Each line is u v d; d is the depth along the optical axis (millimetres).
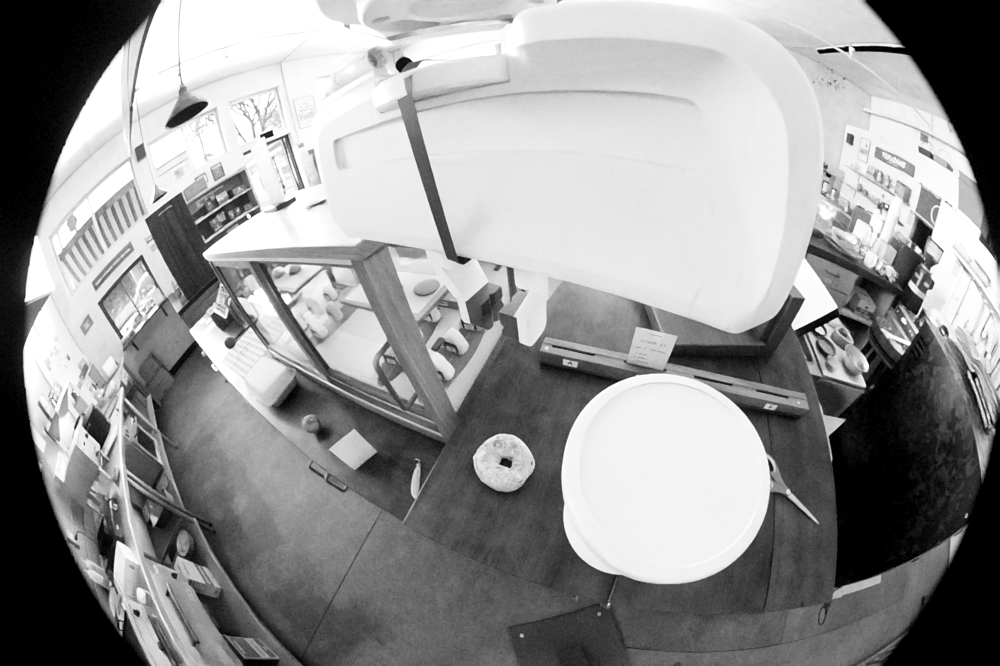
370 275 301
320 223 360
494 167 71
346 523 1247
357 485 548
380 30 54
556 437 462
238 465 1452
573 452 240
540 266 87
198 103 439
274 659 445
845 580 192
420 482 554
